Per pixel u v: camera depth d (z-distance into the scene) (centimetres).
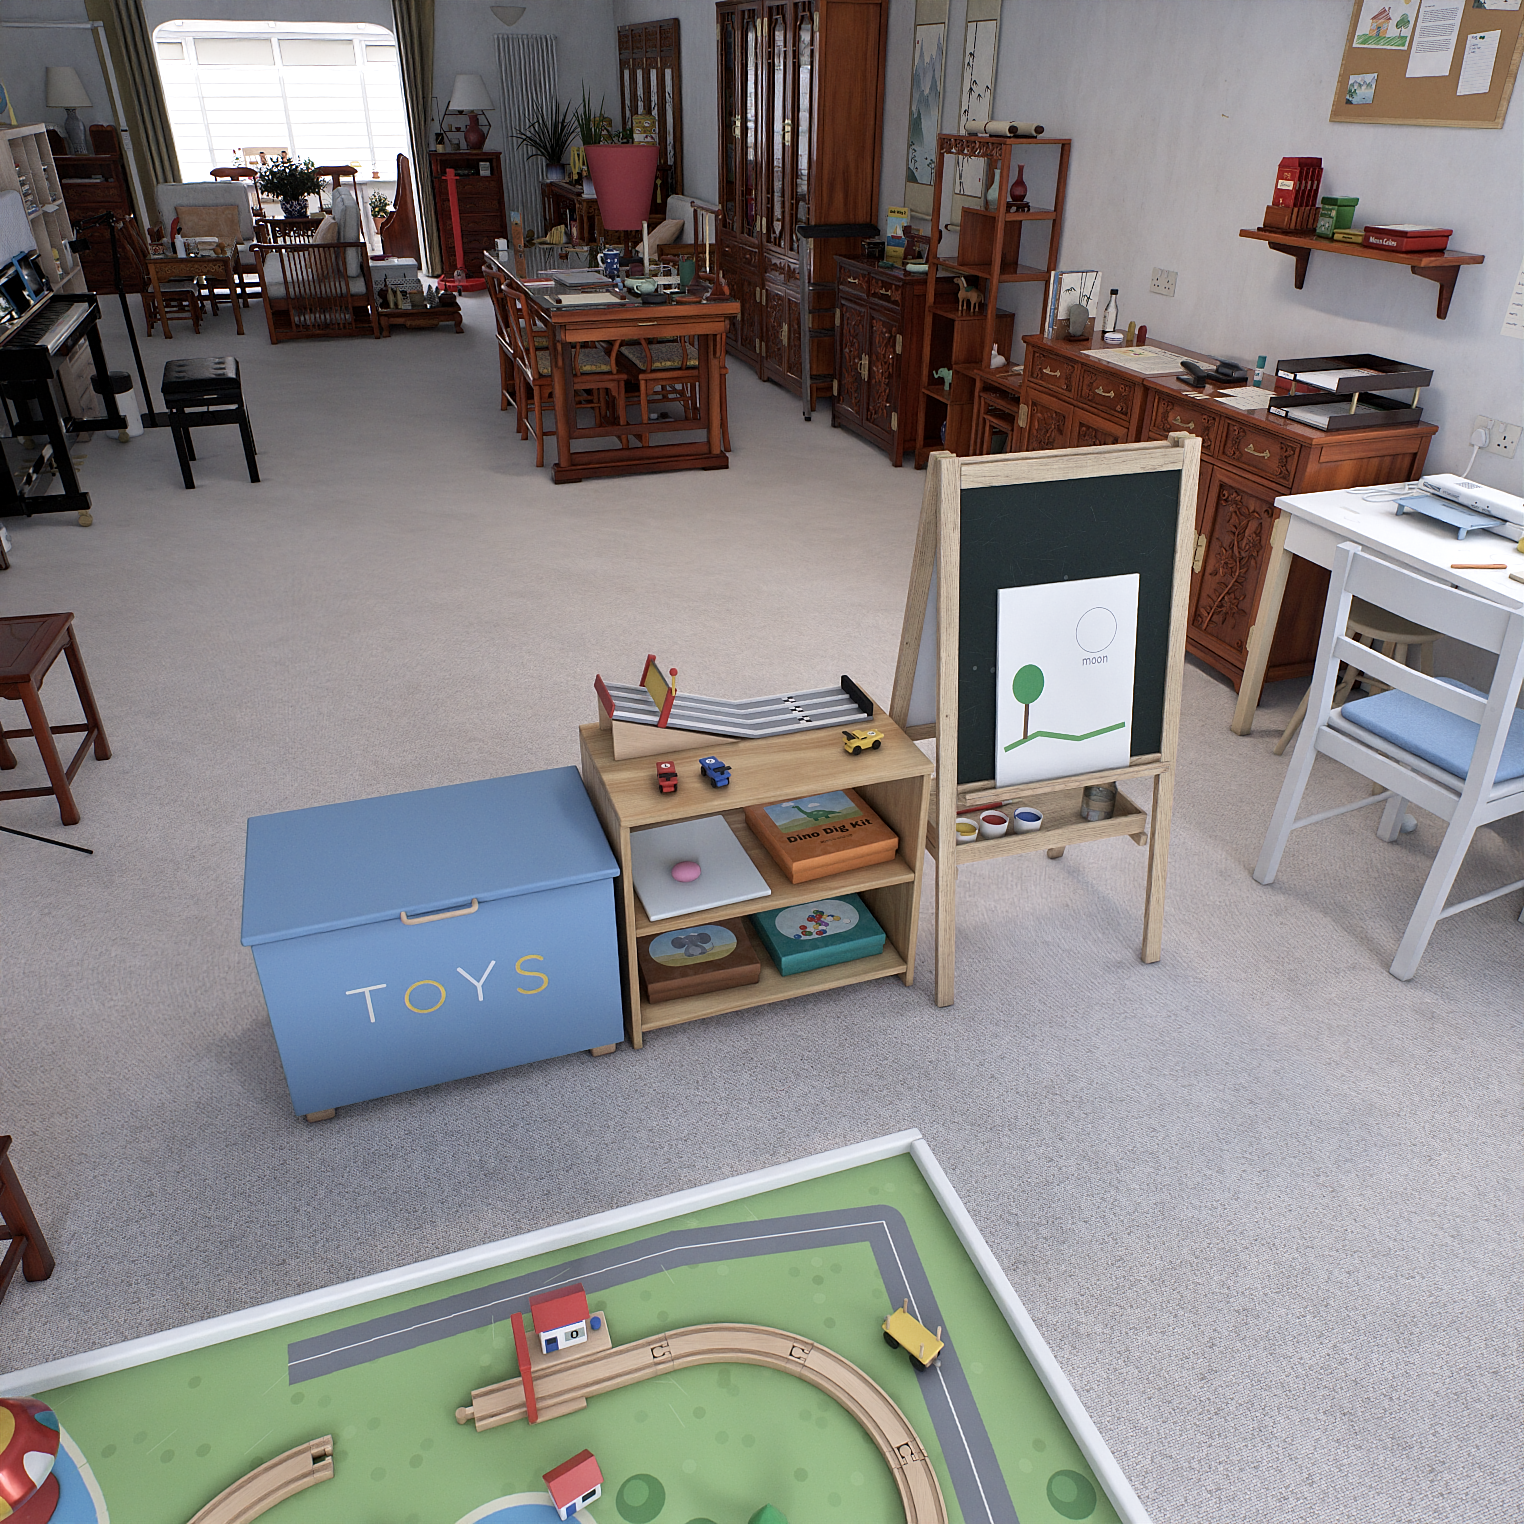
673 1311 137.8
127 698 373.5
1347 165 359.0
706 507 542.9
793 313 700.2
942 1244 145.9
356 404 709.9
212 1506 117.9
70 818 309.2
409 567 474.5
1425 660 326.4
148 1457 122.9
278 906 203.0
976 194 557.4
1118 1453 169.6
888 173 643.3
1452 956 266.6
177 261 862.0
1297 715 338.7
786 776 224.1
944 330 574.7
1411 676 242.3
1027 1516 118.3
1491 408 326.6
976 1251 142.7
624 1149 217.3
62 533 507.5
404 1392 129.2
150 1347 131.4
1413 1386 178.6
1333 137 362.2
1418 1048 241.1
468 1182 210.6
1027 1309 189.4
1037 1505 119.3
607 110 1160.8
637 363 599.3
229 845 302.4
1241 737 355.1
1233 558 369.0
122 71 1014.4
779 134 700.8
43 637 306.8
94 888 286.1
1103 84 461.0
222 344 866.2
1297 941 270.9
